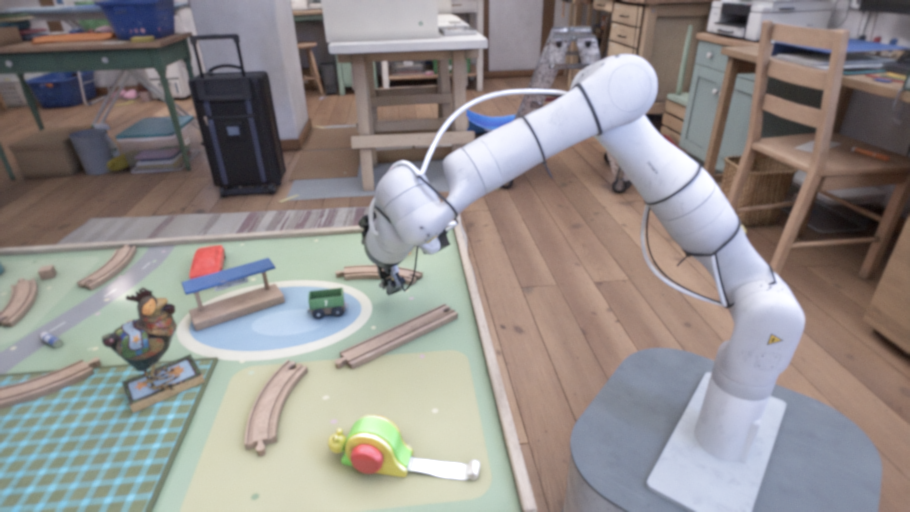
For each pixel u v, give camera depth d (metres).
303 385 0.796
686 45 3.280
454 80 2.739
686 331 1.726
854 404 1.429
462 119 2.797
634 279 2.016
